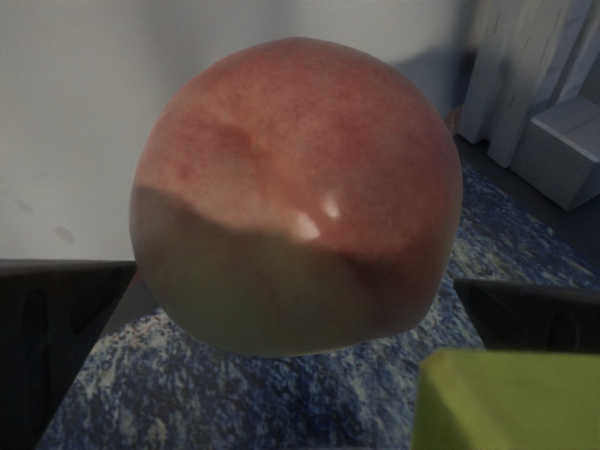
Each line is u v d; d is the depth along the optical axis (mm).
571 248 208
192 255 85
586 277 198
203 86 91
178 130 89
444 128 94
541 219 221
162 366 181
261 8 168
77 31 133
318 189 78
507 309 89
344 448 158
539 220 220
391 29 198
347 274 83
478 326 101
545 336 76
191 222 83
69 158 162
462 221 222
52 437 165
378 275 82
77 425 167
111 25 135
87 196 177
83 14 130
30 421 68
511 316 89
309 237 81
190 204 83
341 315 89
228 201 82
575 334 70
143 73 150
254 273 83
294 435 161
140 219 92
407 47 207
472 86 239
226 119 88
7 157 156
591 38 199
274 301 85
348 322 91
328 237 80
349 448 158
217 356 182
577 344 68
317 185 78
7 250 195
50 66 138
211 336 96
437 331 185
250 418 166
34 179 164
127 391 175
